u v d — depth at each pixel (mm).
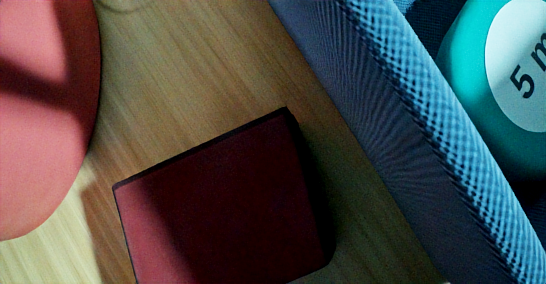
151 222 174
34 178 192
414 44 67
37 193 201
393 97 72
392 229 211
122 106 233
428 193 95
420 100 66
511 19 165
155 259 173
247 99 223
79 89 210
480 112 166
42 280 237
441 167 68
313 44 140
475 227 68
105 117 234
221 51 226
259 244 167
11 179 174
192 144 226
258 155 169
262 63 223
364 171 214
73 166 223
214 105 226
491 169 64
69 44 199
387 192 212
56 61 188
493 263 69
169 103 229
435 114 65
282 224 166
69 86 201
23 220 206
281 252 166
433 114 65
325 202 216
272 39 223
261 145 169
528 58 163
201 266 170
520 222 63
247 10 225
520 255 62
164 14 232
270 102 222
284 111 168
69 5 202
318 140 217
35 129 179
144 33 233
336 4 71
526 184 195
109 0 237
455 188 66
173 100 229
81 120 217
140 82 232
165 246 173
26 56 164
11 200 182
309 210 165
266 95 222
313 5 93
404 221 210
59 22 190
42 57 176
